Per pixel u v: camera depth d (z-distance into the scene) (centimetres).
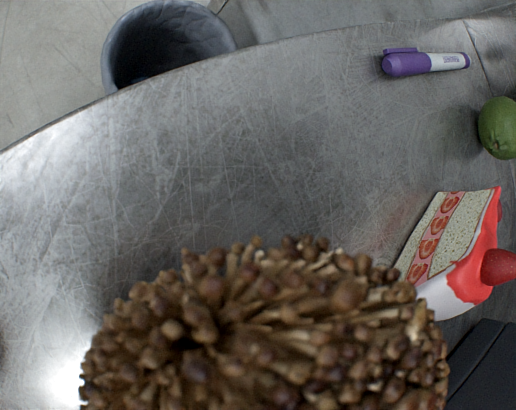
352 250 21.8
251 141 18.9
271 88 19.4
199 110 17.6
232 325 10.4
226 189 18.3
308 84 20.5
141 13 64.2
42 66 85.6
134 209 16.2
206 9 69.4
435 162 25.7
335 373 7.1
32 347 13.4
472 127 28.9
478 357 24.3
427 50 26.1
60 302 14.4
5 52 78.2
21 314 13.3
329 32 21.3
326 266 11.1
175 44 85.4
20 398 12.4
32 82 84.4
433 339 9.4
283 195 19.7
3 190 13.1
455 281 18.2
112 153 15.7
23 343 13.1
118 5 95.5
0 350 12.3
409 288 10.3
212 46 77.3
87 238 15.2
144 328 8.2
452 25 28.7
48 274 14.2
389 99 23.5
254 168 19.0
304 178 20.3
